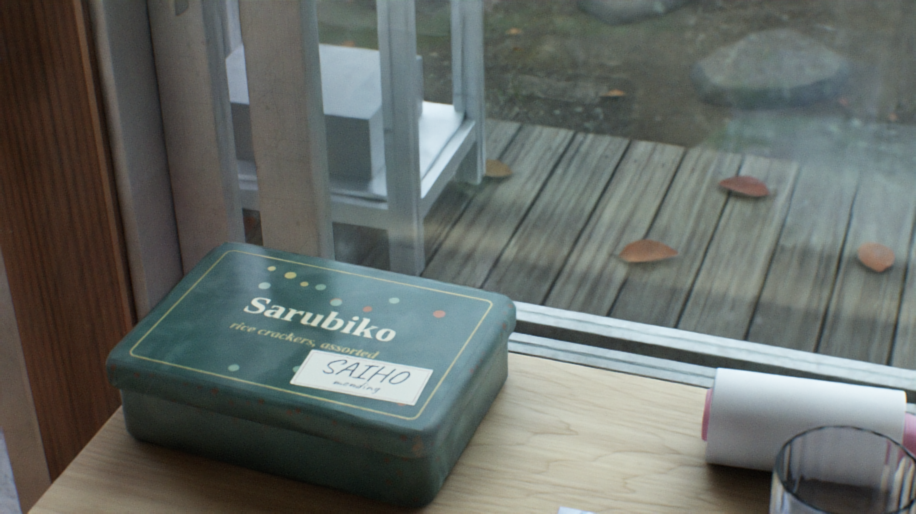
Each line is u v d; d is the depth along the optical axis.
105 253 1.038
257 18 0.925
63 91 0.977
